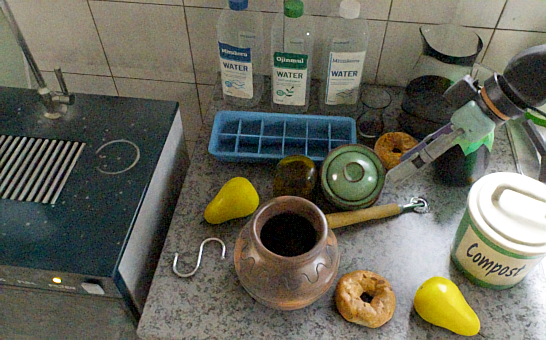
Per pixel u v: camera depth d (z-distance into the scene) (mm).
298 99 940
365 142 924
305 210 649
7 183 761
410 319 698
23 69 1143
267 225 733
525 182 683
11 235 694
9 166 782
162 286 731
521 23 879
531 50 419
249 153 860
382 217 800
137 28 998
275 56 869
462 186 825
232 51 883
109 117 852
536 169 877
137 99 883
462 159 776
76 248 680
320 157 854
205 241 775
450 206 827
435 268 751
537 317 700
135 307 769
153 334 684
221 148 910
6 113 859
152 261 828
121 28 1004
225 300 716
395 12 895
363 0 885
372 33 936
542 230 631
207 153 906
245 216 813
